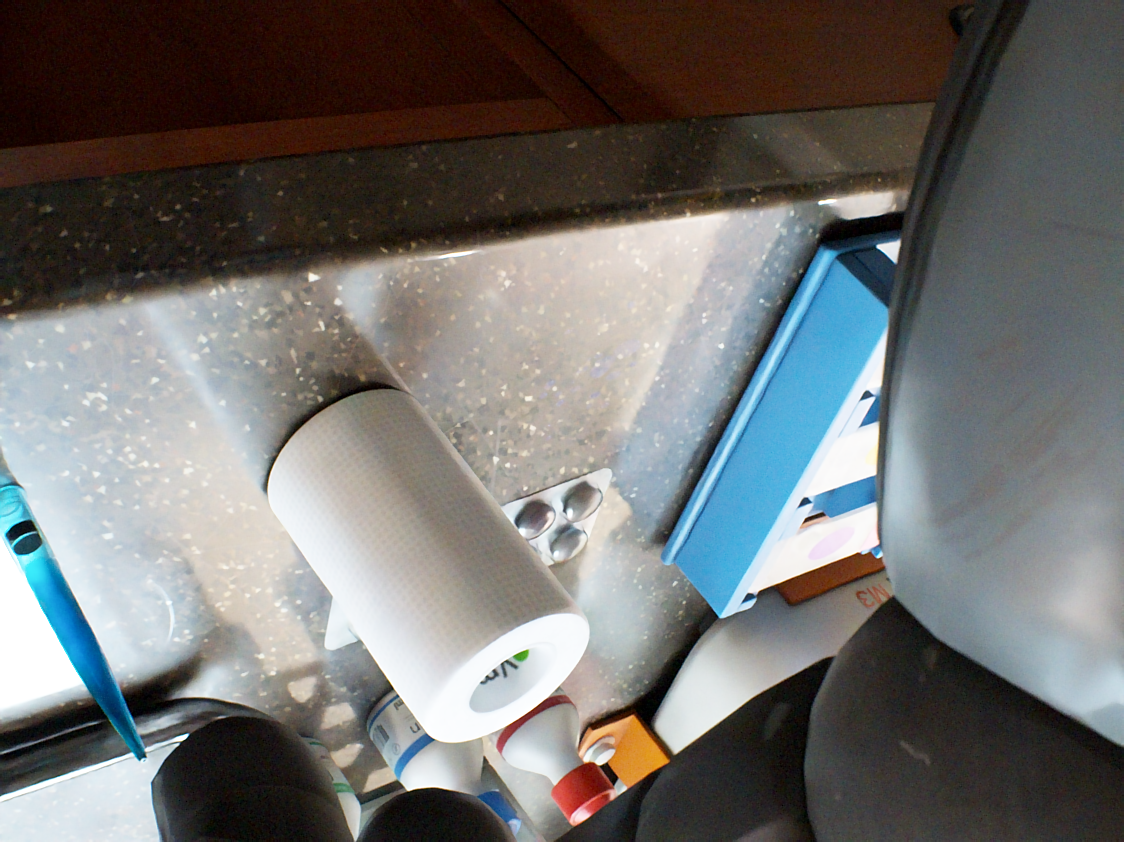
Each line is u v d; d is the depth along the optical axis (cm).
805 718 6.2
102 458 34.0
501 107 52.1
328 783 12.3
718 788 6.2
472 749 48.8
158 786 12.3
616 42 53.9
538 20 56.3
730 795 6.1
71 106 85.3
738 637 58.2
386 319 36.4
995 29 5.0
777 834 5.8
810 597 59.3
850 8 63.6
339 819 11.9
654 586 55.6
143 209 32.8
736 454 49.9
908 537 5.3
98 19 80.7
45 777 39.2
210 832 11.3
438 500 35.7
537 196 38.2
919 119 49.1
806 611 58.8
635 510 50.6
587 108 54.0
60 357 31.1
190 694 42.9
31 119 90.3
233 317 33.3
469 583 34.3
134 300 31.3
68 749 39.7
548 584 35.1
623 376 44.4
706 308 44.4
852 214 45.4
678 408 47.5
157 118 77.2
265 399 35.9
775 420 48.2
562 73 55.3
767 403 48.3
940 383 5.1
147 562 37.6
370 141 48.0
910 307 5.2
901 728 5.5
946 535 5.1
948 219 5.0
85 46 82.6
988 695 5.2
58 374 31.4
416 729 48.5
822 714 5.8
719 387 48.1
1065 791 5.0
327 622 44.4
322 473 36.5
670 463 49.7
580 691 58.4
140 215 32.6
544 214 37.8
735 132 44.1
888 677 5.6
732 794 6.1
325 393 37.1
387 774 53.8
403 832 13.5
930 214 5.1
